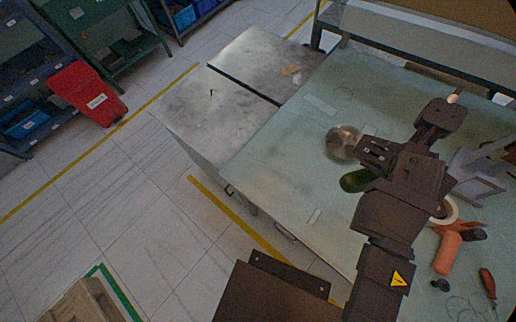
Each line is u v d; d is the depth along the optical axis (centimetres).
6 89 164.1
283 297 59.7
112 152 191.0
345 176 41.6
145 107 211.8
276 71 110.0
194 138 96.3
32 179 186.9
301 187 73.6
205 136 96.2
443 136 29.8
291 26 245.3
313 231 66.7
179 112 104.4
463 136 75.6
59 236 160.6
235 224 150.8
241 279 62.8
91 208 168.3
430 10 57.9
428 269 59.1
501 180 67.6
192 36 256.9
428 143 30.8
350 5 81.4
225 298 61.1
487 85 82.2
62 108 201.3
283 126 85.7
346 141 78.4
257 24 253.9
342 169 74.9
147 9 197.1
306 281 129.5
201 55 238.9
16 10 144.8
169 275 140.3
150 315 131.3
